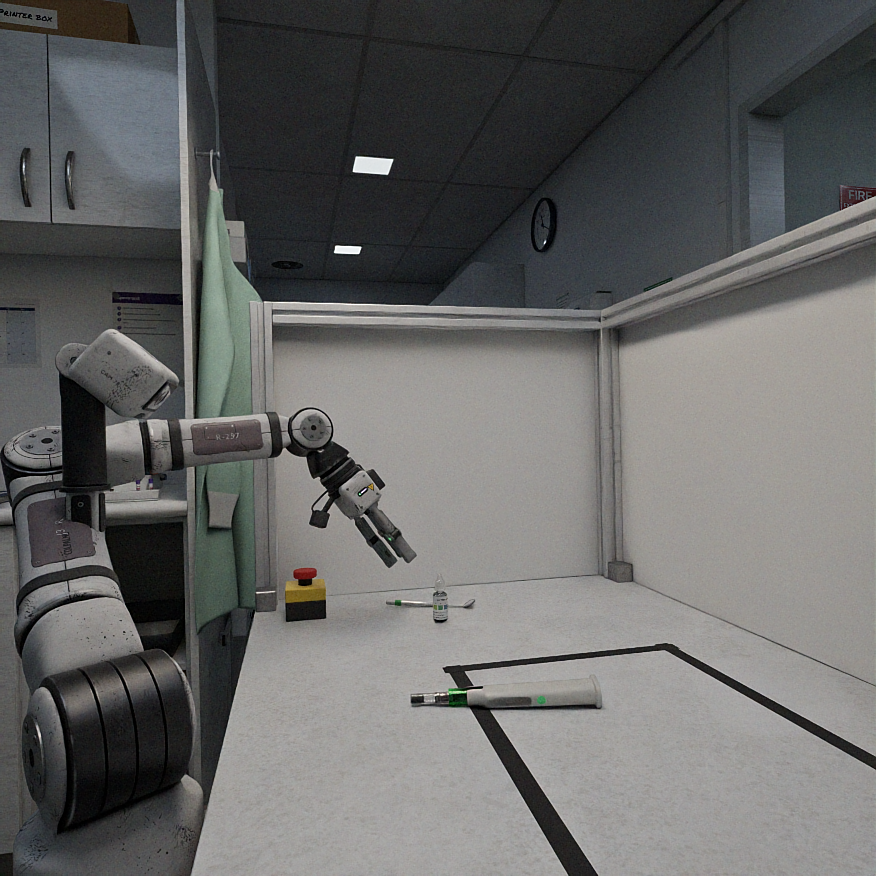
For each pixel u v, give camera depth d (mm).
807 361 830
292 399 1203
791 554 865
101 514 700
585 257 3118
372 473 1006
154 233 1714
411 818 506
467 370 1281
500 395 1297
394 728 661
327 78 2515
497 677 792
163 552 1959
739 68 2035
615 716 678
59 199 1616
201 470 1405
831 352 793
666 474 1154
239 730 664
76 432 686
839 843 464
